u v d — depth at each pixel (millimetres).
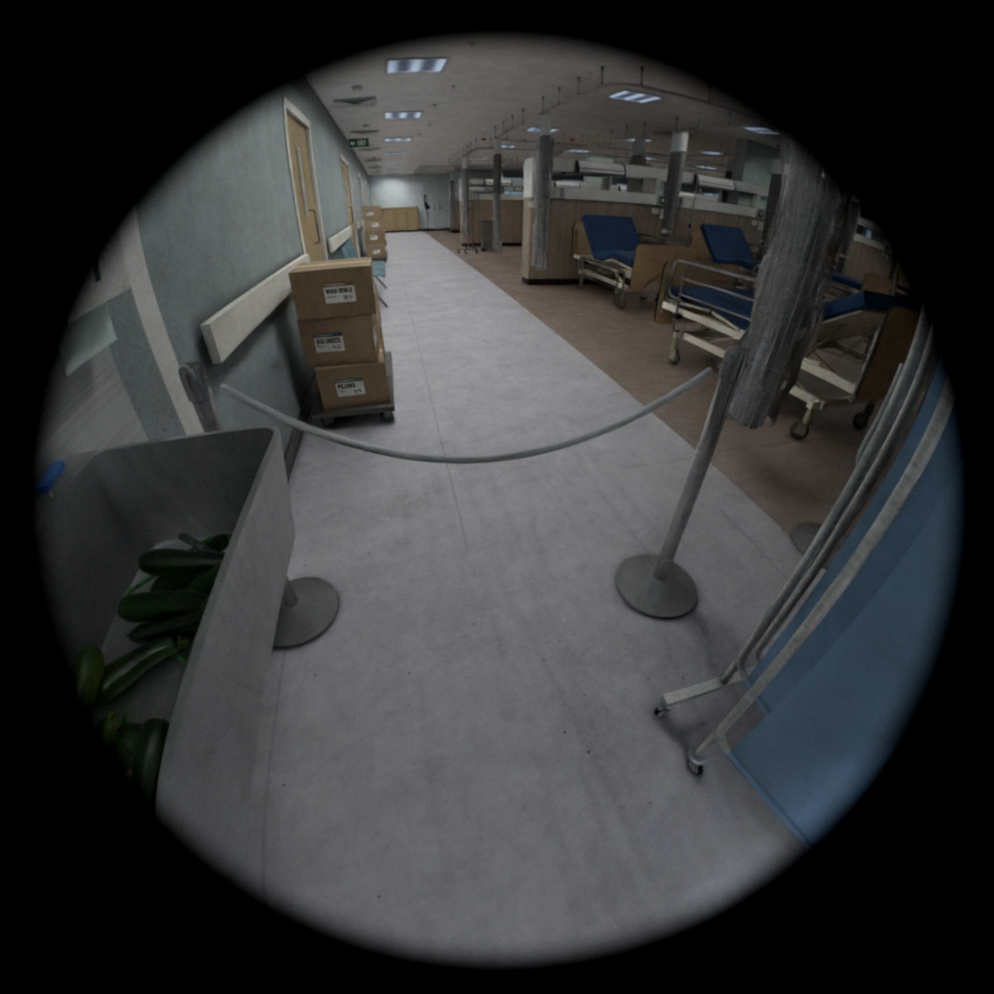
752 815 955
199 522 814
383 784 1042
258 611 574
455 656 1363
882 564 676
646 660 1352
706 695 1245
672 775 1058
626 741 1140
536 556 1737
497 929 780
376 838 934
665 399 1094
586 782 1053
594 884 857
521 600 1552
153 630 603
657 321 3714
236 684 464
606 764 1090
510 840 941
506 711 1216
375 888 842
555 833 954
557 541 1812
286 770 1053
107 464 699
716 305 2984
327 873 859
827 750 669
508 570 1673
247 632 520
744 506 2024
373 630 1438
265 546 627
